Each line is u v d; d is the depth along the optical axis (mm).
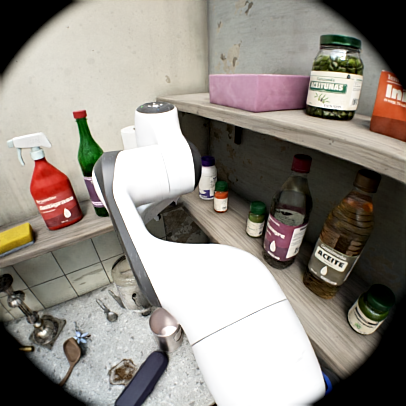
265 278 189
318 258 375
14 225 578
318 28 353
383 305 281
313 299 401
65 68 503
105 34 512
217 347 155
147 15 538
